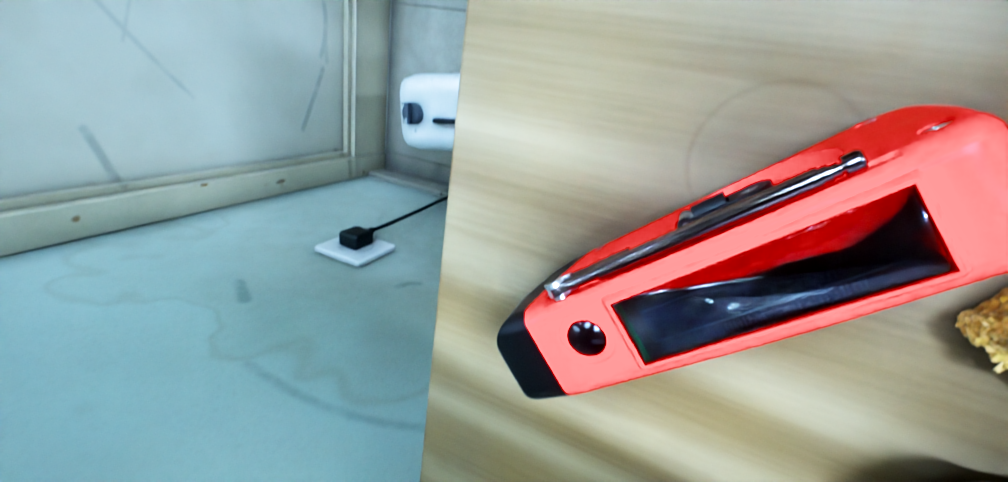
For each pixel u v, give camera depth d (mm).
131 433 316
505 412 202
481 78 158
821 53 117
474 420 211
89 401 336
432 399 219
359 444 336
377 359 432
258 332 443
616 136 145
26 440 299
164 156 648
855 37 113
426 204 909
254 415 347
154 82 609
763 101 125
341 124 955
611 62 138
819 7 114
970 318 116
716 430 162
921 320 126
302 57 817
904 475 140
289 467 310
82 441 305
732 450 162
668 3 127
